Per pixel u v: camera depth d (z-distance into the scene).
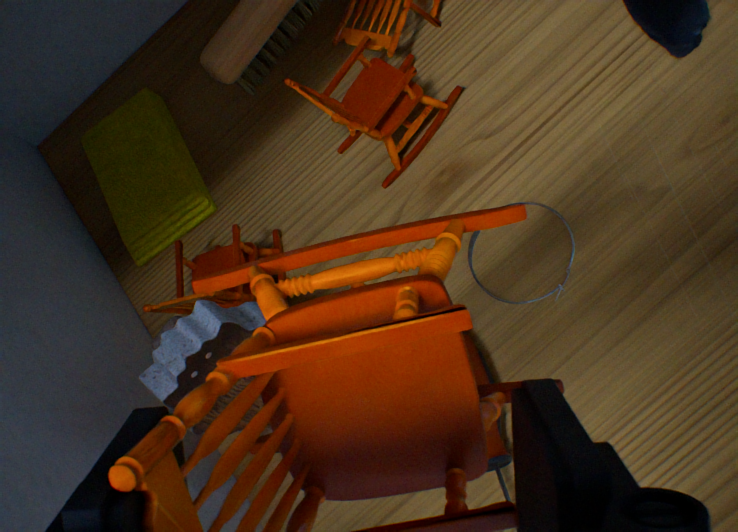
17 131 0.650
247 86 0.594
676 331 0.446
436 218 0.192
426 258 0.176
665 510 0.111
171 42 0.646
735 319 0.437
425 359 0.166
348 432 0.172
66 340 0.471
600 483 0.116
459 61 0.545
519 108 0.519
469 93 0.535
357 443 0.173
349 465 0.174
